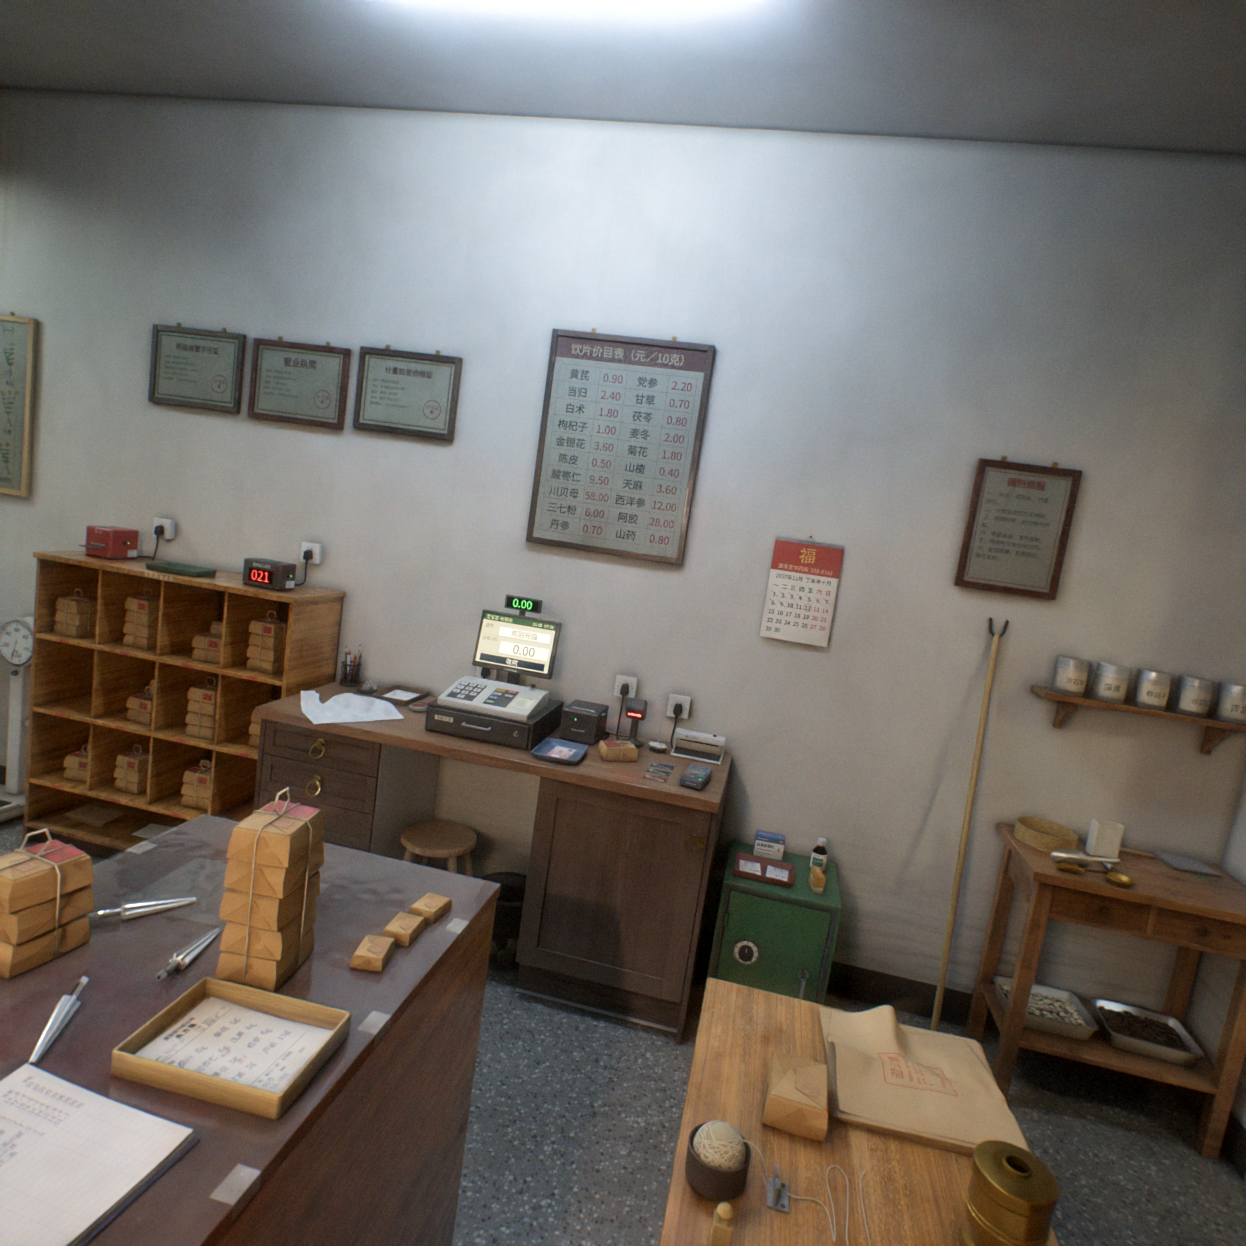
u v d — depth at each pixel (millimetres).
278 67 3007
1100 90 2425
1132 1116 2733
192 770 3382
